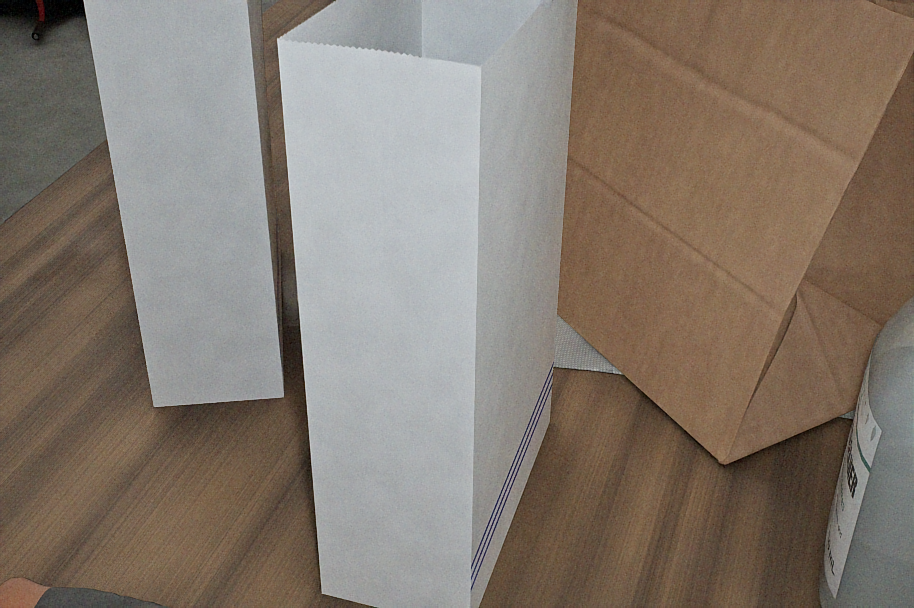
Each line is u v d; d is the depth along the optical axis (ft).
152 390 2.221
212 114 1.930
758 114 2.028
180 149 1.957
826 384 2.214
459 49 1.859
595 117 2.364
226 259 2.083
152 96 1.901
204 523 2.004
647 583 1.902
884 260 2.170
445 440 1.626
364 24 1.579
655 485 2.081
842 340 2.246
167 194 1.999
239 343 2.186
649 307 2.243
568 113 1.842
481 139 1.363
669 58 2.197
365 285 1.524
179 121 1.931
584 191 2.391
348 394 1.633
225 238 2.060
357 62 1.358
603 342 2.356
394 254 1.485
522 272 1.687
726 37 2.081
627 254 2.288
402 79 1.352
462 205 1.414
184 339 2.166
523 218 1.616
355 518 1.764
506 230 1.541
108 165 2.992
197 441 2.168
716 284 2.096
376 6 1.607
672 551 1.957
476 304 1.486
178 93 1.905
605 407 2.249
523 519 2.014
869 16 1.848
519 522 2.009
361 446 1.680
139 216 2.016
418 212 1.441
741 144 2.059
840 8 1.886
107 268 2.619
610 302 2.334
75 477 2.091
